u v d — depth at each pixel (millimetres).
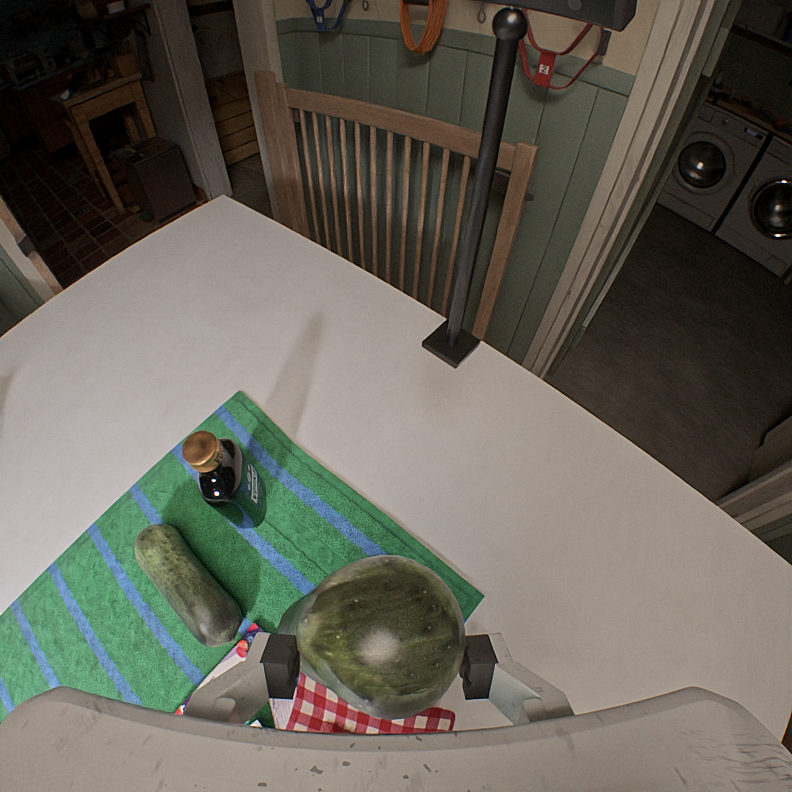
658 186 1062
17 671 279
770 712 259
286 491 415
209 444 291
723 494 1220
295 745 71
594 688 303
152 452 440
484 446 453
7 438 441
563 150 768
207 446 290
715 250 2168
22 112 3321
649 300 1812
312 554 378
